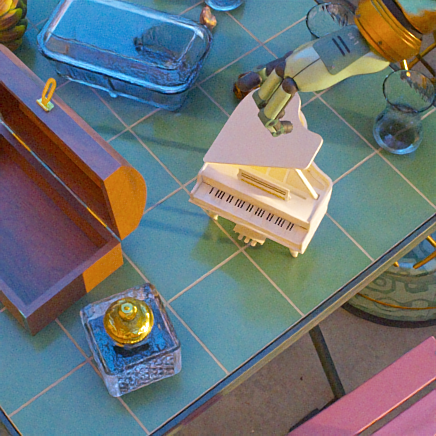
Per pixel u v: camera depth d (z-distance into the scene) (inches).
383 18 31.35
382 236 40.87
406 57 32.10
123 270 39.75
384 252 40.49
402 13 31.48
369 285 65.91
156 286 39.43
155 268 39.84
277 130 34.70
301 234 37.85
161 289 39.36
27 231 40.26
